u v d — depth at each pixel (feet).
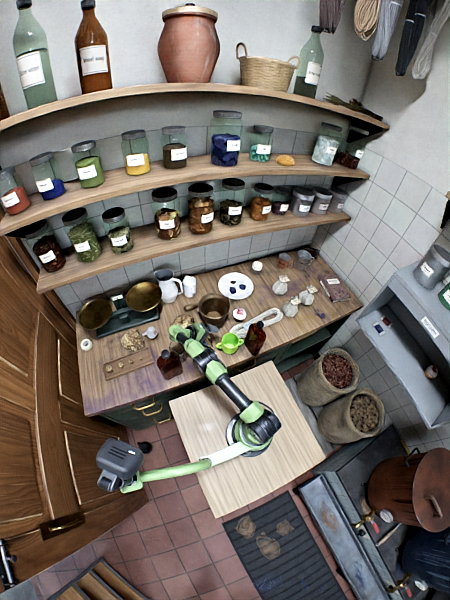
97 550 2.898
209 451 2.420
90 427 3.041
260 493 2.131
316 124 2.703
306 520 3.731
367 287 3.953
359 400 4.015
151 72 1.542
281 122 2.540
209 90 1.444
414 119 1.916
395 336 3.137
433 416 2.296
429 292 2.270
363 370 4.567
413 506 1.814
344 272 4.427
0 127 0.900
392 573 1.881
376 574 2.320
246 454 2.302
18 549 0.683
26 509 1.023
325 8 0.717
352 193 3.547
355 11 0.750
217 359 2.157
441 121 1.595
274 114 2.412
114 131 1.896
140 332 3.412
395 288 2.496
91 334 3.302
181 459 4.559
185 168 2.208
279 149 2.899
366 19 0.773
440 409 2.351
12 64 0.824
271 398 2.883
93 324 2.971
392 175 2.675
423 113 1.753
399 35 1.290
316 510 3.487
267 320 3.726
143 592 2.435
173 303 3.802
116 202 2.587
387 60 1.697
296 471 2.297
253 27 1.389
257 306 3.890
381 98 2.165
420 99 1.672
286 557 3.165
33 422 1.757
